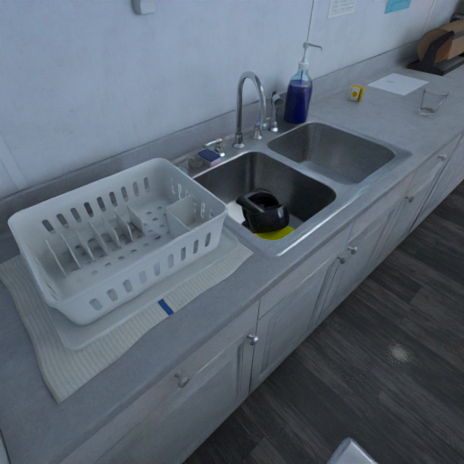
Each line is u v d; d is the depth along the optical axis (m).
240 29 1.071
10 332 0.659
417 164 1.119
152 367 0.602
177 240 0.669
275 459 1.242
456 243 2.086
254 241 0.841
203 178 1.105
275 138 1.272
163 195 0.976
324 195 1.054
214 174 1.133
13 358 0.619
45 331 0.656
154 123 1.036
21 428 0.530
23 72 0.729
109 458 0.700
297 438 1.292
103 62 0.834
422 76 1.792
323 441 1.284
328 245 0.978
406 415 1.349
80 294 0.573
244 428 1.321
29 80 0.745
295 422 1.335
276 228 0.983
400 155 1.157
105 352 0.621
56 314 0.681
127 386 0.577
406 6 1.710
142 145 1.033
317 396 1.408
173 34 0.923
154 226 0.877
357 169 1.335
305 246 0.830
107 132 0.943
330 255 1.051
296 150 1.417
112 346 0.630
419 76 1.793
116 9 0.791
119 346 0.630
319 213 0.923
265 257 0.803
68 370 0.596
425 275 1.896
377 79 1.765
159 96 0.997
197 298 0.715
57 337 0.646
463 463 1.226
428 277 1.884
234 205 1.260
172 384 0.724
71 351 0.624
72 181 0.925
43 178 0.886
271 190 1.241
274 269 0.774
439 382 1.446
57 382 0.580
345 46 1.530
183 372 0.731
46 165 0.873
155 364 0.606
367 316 1.698
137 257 0.793
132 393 0.570
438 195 1.995
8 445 0.513
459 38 1.754
